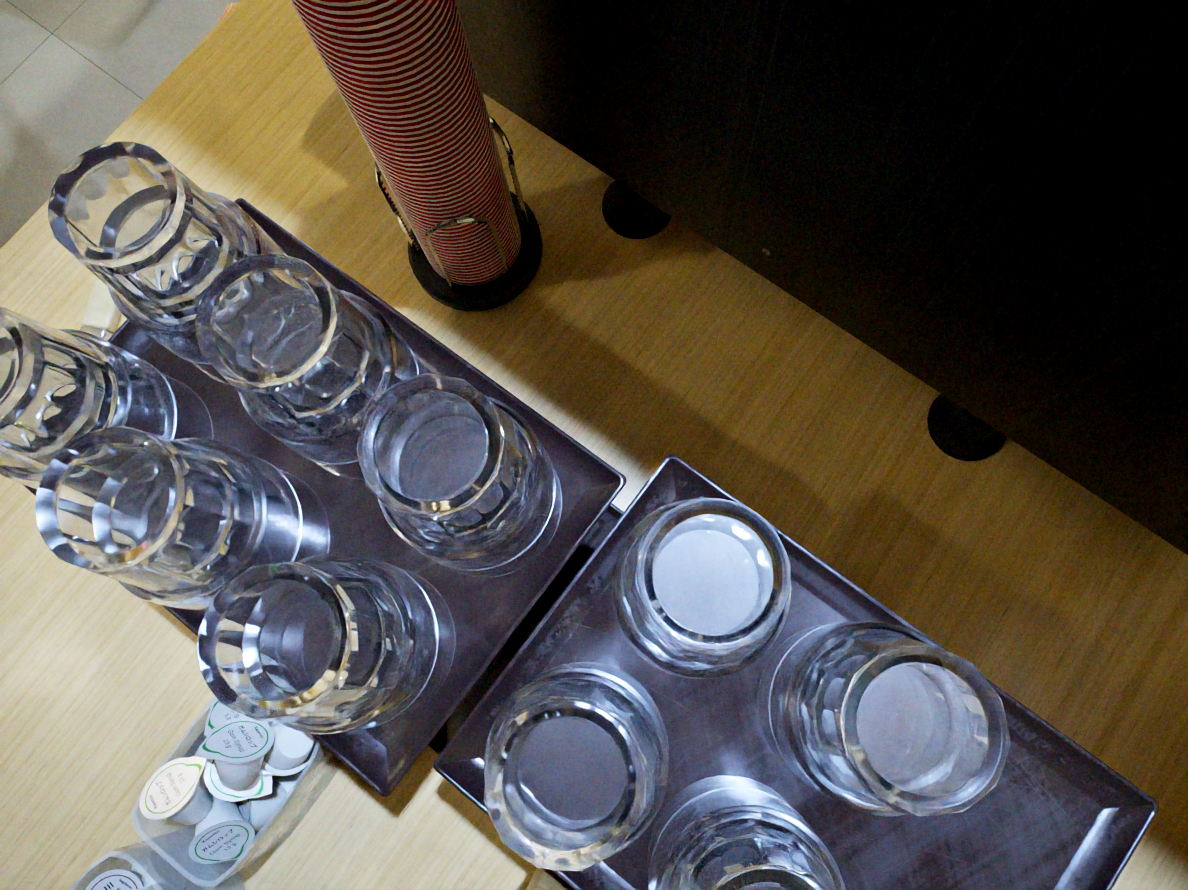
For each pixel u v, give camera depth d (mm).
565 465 480
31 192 1679
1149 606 589
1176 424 424
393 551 474
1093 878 414
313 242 687
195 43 1742
